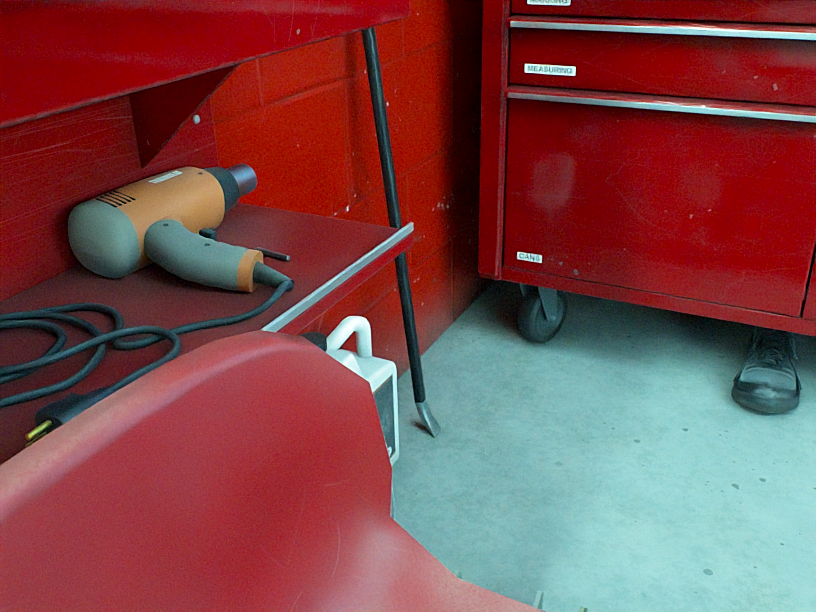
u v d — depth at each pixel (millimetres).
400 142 1410
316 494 496
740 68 1236
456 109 1598
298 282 752
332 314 1308
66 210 777
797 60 1197
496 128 1449
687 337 1712
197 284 753
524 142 1443
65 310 704
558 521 1214
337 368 492
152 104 810
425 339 1671
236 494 448
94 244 744
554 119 1401
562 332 1744
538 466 1333
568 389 1541
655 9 1257
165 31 485
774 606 1060
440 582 533
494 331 1755
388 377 1259
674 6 1243
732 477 1297
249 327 674
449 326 1779
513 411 1478
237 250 730
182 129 897
